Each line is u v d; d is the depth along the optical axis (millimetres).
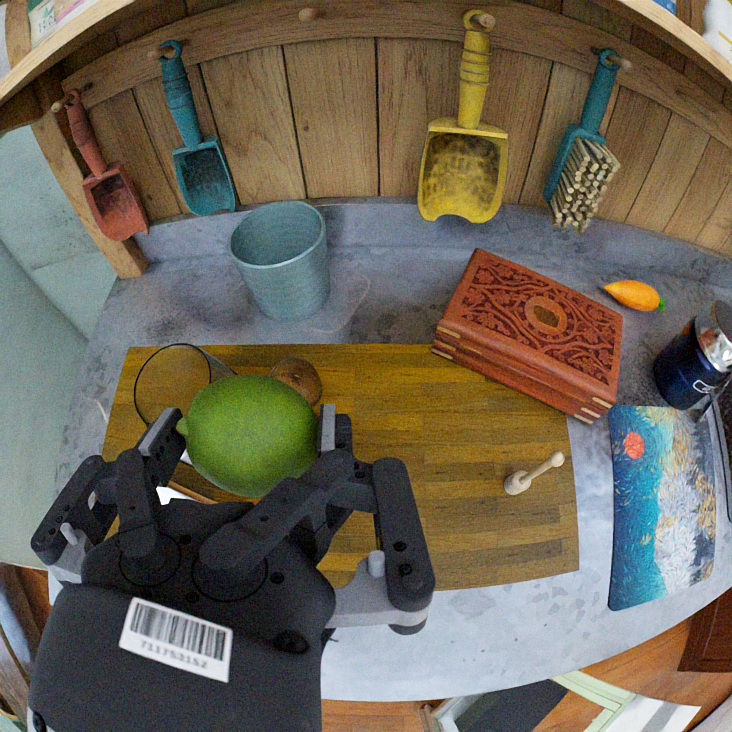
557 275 467
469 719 597
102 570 76
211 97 298
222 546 84
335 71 285
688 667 540
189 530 98
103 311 472
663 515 301
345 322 438
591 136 270
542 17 186
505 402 382
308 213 396
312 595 80
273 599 78
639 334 418
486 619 279
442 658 262
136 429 379
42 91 178
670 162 303
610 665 741
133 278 498
